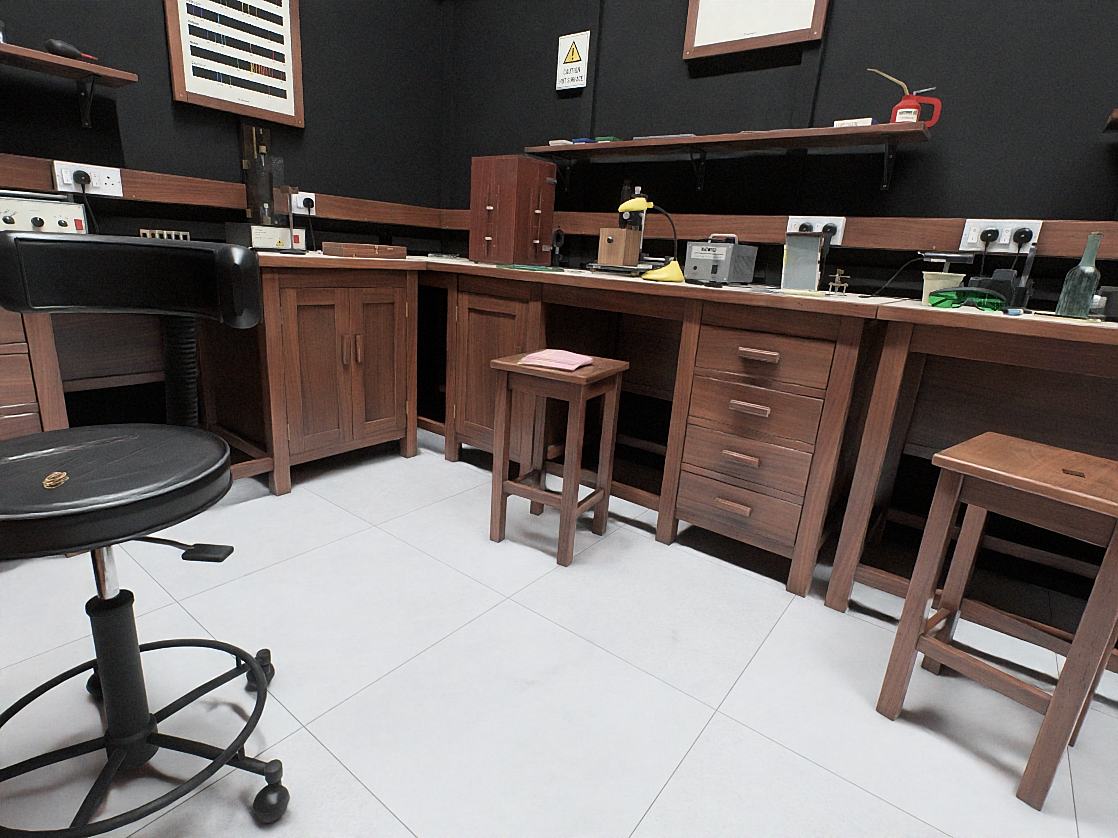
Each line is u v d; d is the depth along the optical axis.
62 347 1.975
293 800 0.981
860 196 1.975
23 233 0.877
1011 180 1.729
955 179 1.810
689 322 1.750
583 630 1.474
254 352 2.095
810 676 1.364
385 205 2.831
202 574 1.601
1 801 0.946
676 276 1.884
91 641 1.318
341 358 2.187
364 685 1.244
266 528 1.873
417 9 2.828
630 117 2.436
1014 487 1.013
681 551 1.907
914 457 2.014
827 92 1.981
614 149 2.302
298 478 2.272
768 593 1.697
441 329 3.263
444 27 2.938
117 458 0.821
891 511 2.001
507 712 1.197
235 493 2.106
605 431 1.880
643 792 1.039
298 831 0.930
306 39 2.452
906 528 2.069
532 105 2.726
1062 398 1.687
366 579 1.630
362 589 1.583
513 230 2.295
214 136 2.262
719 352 1.711
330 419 2.216
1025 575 1.858
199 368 2.323
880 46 1.867
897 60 1.847
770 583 1.751
